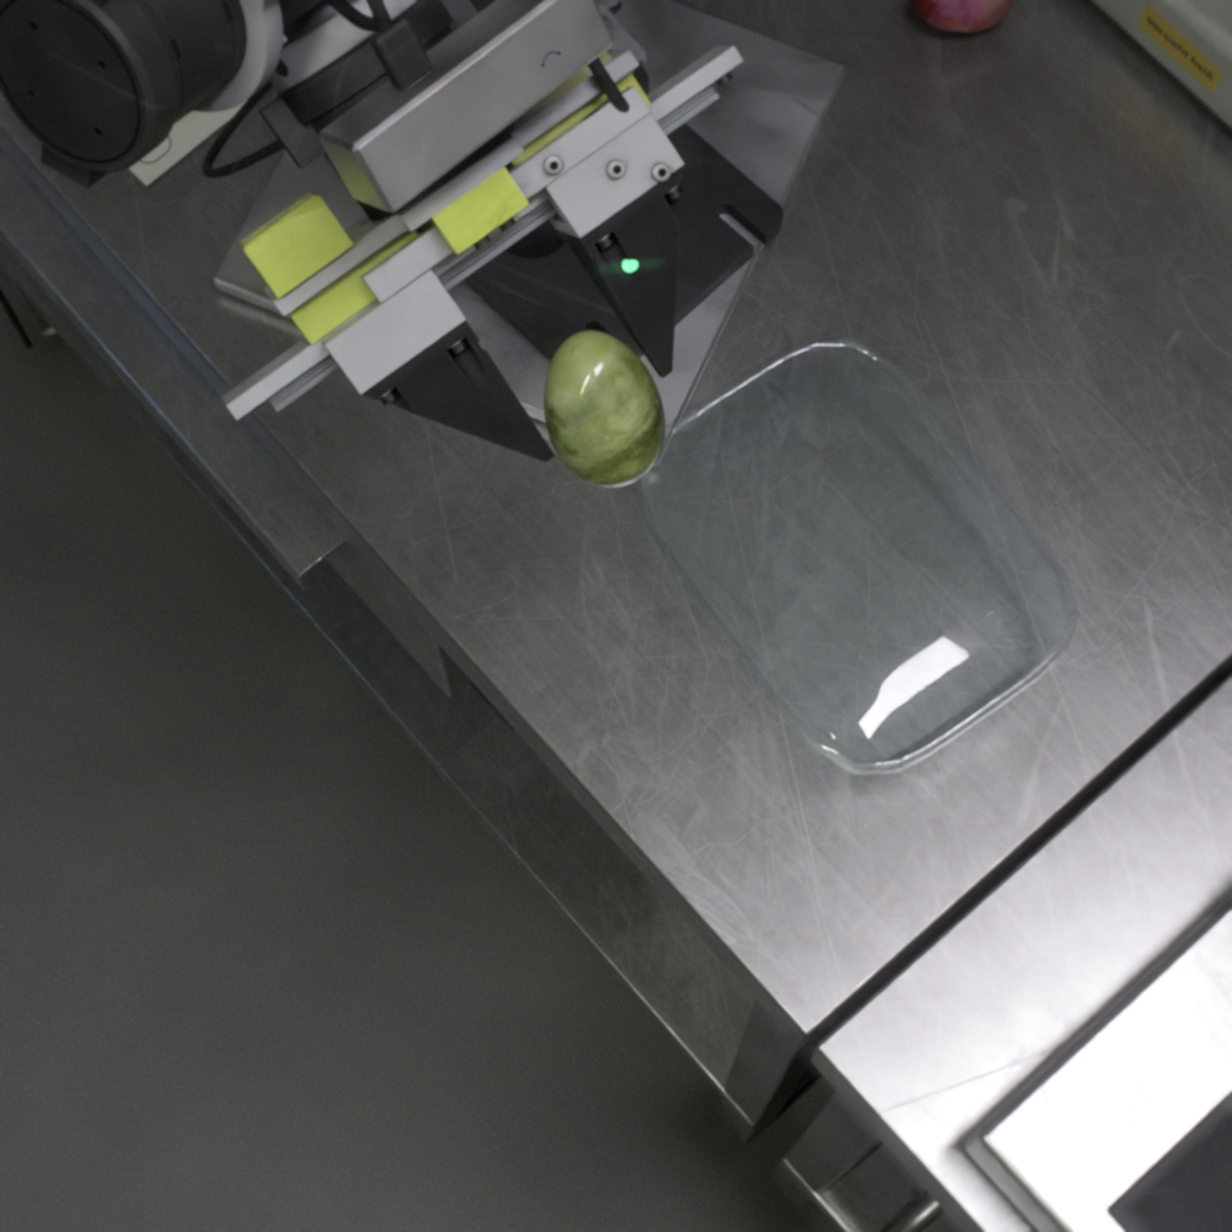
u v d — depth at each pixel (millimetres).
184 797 1912
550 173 726
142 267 1071
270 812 1907
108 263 1105
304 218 712
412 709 1728
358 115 662
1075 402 1045
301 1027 1849
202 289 1067
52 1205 1804
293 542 1079
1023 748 992
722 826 982
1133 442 1038
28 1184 1809
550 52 672
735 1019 1650
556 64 675
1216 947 905
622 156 734
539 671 1005
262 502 1086
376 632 1748
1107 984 959
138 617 1964
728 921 969
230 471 1091
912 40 1108
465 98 662
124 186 1085
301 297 721
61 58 642
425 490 1033
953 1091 945
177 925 1877
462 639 1010
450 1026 1849
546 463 1037
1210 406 1044
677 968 1663
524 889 1885
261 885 1887
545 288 1040
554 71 675
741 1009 1653
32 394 2033
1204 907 969
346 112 668
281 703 1938
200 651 1954
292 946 1871
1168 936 965
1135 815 982
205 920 1878
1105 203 1078
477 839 1899
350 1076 1836
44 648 1956
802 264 1069
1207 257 1069
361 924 1876
